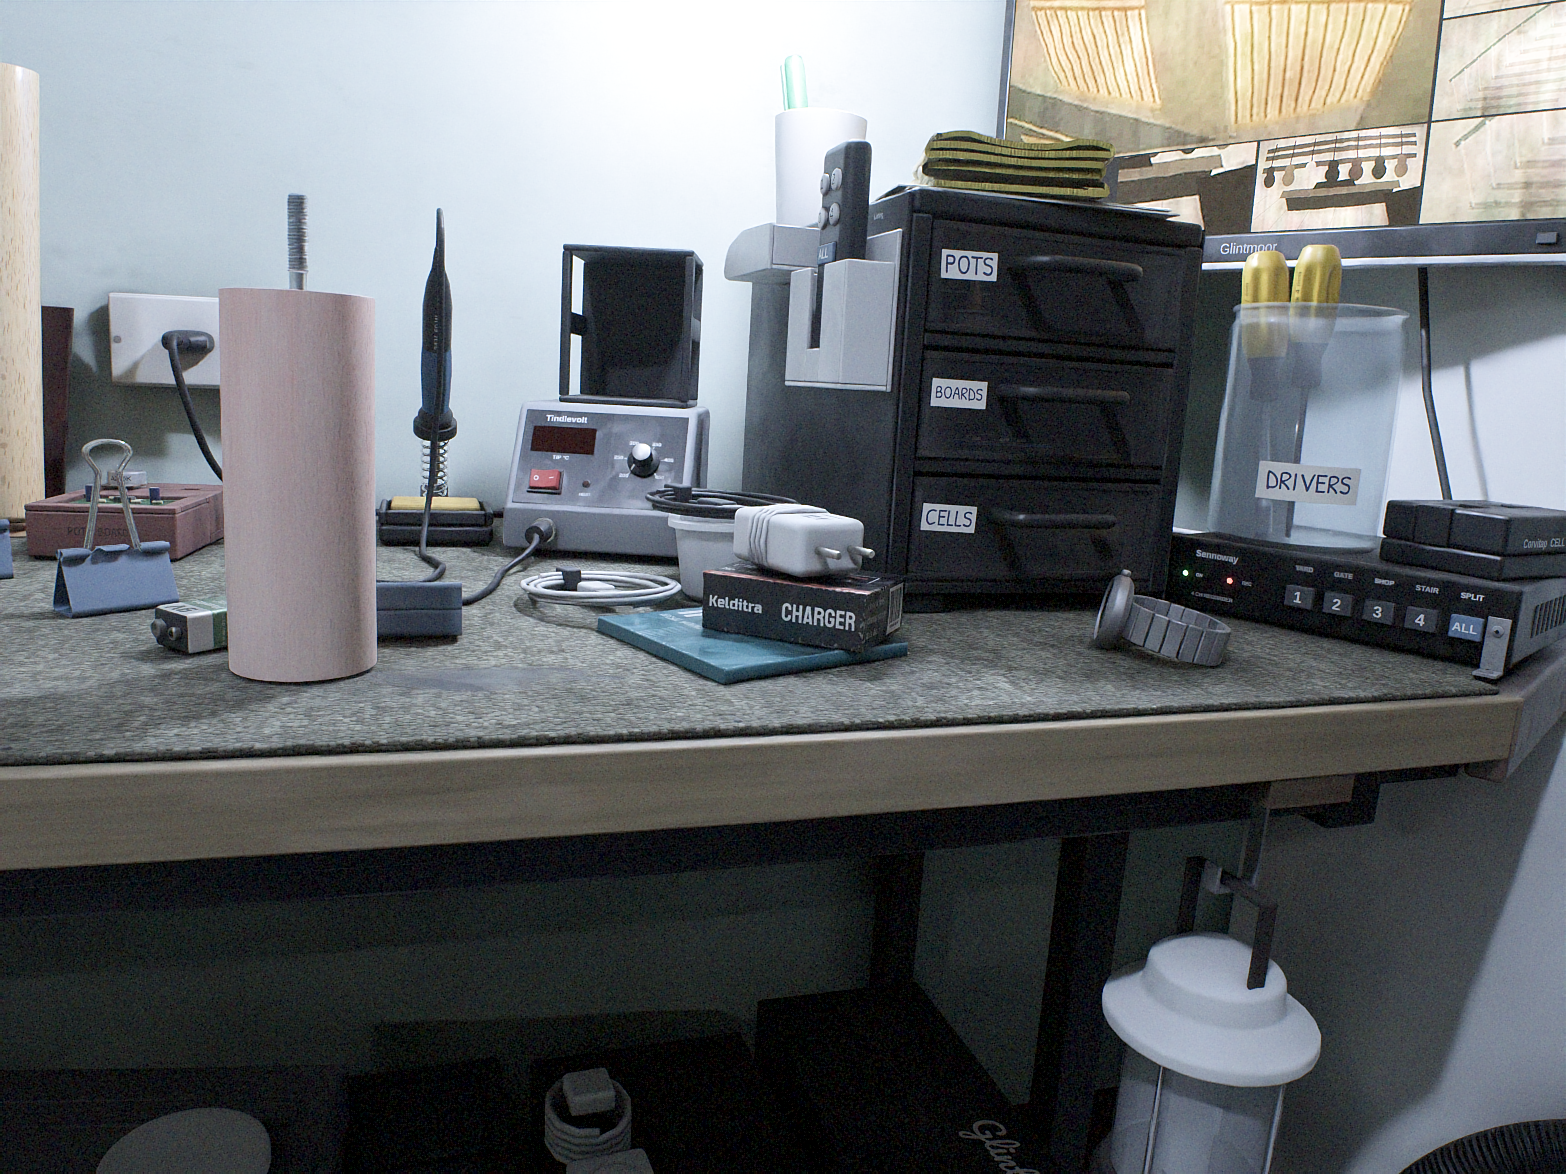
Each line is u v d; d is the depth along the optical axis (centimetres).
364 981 99.6
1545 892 73.4
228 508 41.7
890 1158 74.2
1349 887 90.1
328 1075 69.8
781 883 110.9
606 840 41.0
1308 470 63.3
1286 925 96.9
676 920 108.1
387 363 90.3
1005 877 119.3
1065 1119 80.4
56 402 76.8
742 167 96.1
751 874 109.7
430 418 81.4
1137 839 124.0
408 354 90.6
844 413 66.7
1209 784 47.1
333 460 41.5
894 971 110.3
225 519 42.1
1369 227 76.3
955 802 43.2
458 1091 83.5
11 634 47.1
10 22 77.4
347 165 86.5
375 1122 79.2
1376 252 76.0
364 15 84.7
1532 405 74.5
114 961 92.4
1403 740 50.3
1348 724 49.0
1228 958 53.0
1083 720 45.2
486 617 55.9
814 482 71.8
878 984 111.2
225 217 84.5
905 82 99.2
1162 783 46.3
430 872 41.6
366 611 44.1
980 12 100.0
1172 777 46.4
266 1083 68.5
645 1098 81.5
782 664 47.8
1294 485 63.7
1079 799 47.3
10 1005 90.3
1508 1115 75.5
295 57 83.8
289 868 37.5
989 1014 122.3
